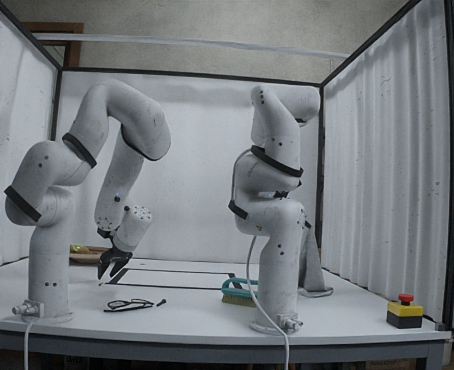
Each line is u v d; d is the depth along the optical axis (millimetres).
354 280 1561
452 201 916
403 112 1264
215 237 2022
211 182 2034
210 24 2730
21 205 771
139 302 1022
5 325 811
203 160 2038
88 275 1434
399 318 925
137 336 836
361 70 1606
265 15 2769
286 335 829
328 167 2000
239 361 861
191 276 1568
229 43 1631
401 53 1276
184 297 1201
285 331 876
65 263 888
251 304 1117
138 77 2024
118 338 832
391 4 2867
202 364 2233
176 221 1996
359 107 1609
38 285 849
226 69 2726
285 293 895
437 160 1048
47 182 784
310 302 1205
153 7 2700
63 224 888
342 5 2828
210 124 2045
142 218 1114
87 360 2427
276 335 870
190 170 2021
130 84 2012
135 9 2688
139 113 849
